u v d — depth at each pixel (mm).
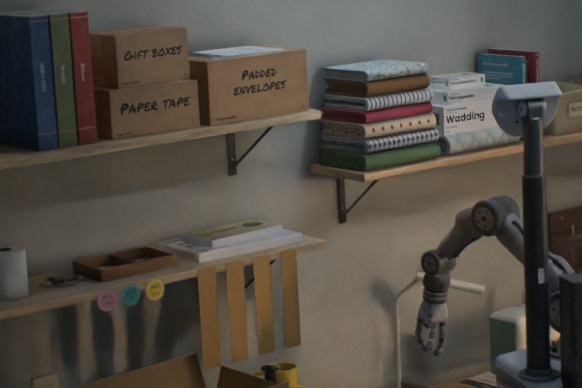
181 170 3962
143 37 3623
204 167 4003
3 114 3581
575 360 3510
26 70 3469
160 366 3743
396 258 4426
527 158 3472
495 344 4290
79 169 3787
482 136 4283
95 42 3629
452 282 4294
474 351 4649
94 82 3658
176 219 3969
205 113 3736
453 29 4460
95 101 3626
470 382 4559
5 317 3439
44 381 3787
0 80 3569
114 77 3598
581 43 4779
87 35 3516
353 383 4381
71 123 3516
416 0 4366
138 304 3929
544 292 3518
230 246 3828
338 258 4299
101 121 3619
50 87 3475
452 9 4450
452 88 4280
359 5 4247
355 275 4342
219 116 3740
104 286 3600
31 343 3760
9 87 3541
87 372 3862
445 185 4507
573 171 4819
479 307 4642
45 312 3774
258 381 3689
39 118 3467
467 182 4558
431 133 4173
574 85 4633
